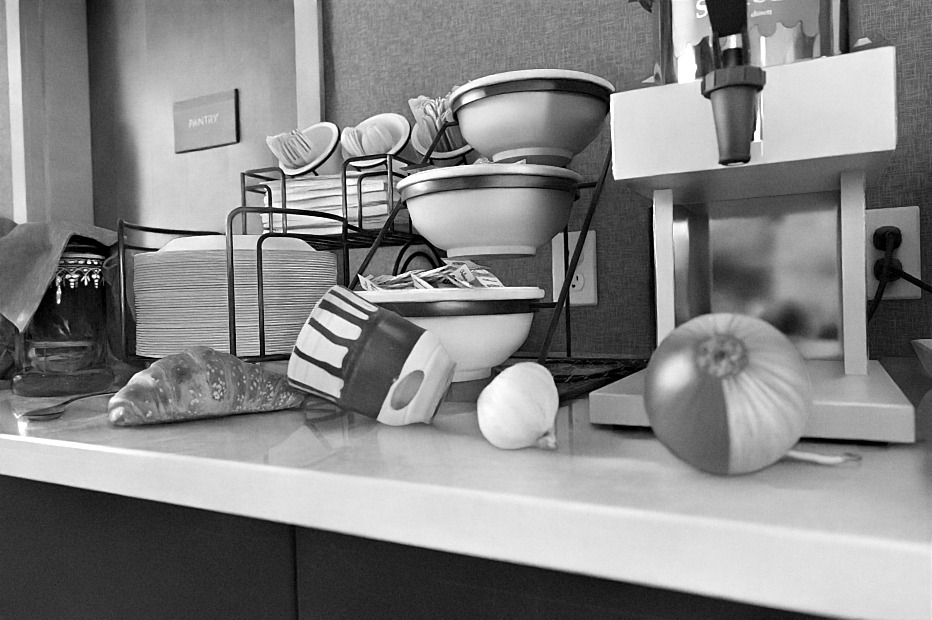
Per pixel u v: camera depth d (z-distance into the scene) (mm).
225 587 415
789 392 290
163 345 671
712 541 257
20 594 519
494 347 569
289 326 690
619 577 275
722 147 419
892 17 839
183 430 477
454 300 535
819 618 263
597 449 381
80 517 481
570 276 583
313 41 1246
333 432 454
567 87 723
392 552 356
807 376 305
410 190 673
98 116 1808
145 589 450
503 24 1084
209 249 659
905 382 615
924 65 825
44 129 1722
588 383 671
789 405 290
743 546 252
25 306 665
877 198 851
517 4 1072
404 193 689
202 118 1612
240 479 372
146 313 691
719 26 410
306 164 1047
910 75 831
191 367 510
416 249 1171
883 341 852
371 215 844
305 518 351
